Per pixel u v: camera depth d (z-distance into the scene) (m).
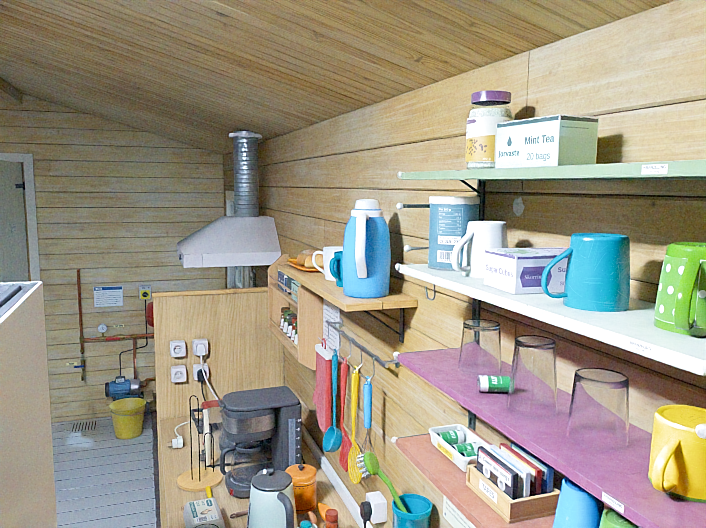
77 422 4.600
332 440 1.956
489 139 0.962
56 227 4.423
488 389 0.923
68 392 4.602
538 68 0.992
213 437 2.192
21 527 0.847
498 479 0.920
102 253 4.553
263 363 2.875
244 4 1.181
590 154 0.802
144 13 1.432
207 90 2.201
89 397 4.658
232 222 2.929
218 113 2.675
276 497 1.690
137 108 3.297
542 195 0.996
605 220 0.860
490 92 0.958
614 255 0.708
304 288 2.192
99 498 3.500
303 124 2.353
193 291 2.713
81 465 3.908
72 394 4.613
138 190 4.579
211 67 1.807
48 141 4.332
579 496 0.776
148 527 3.210
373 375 1.615
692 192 0.723
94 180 4.467
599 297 0.714
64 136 4.362
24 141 4.281
